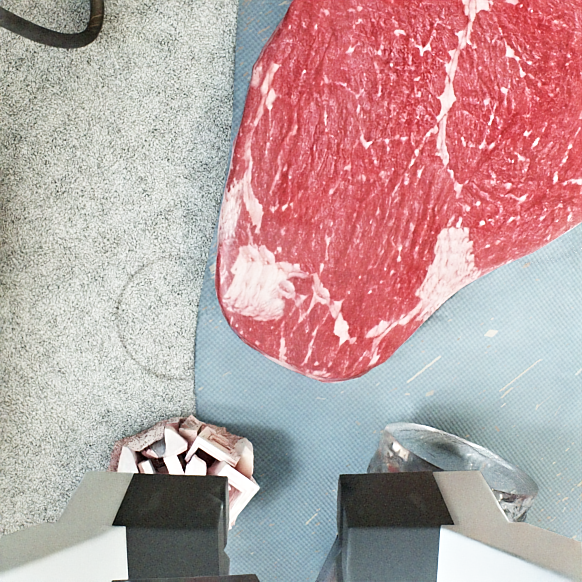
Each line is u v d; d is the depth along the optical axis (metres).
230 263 0.460
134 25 0.467
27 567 0.073
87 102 0.473
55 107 0.474
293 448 0.486
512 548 0.075
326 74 0.446
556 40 0.434
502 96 0.440
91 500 0.090
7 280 0.487
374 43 0.441
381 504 0.088
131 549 0.084
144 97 0.471
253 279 0.460
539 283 0.468
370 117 0.446
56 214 0.481
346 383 0.481
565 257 0.466
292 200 0.453
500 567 0.074
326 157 0.450
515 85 0.438
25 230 0.483
